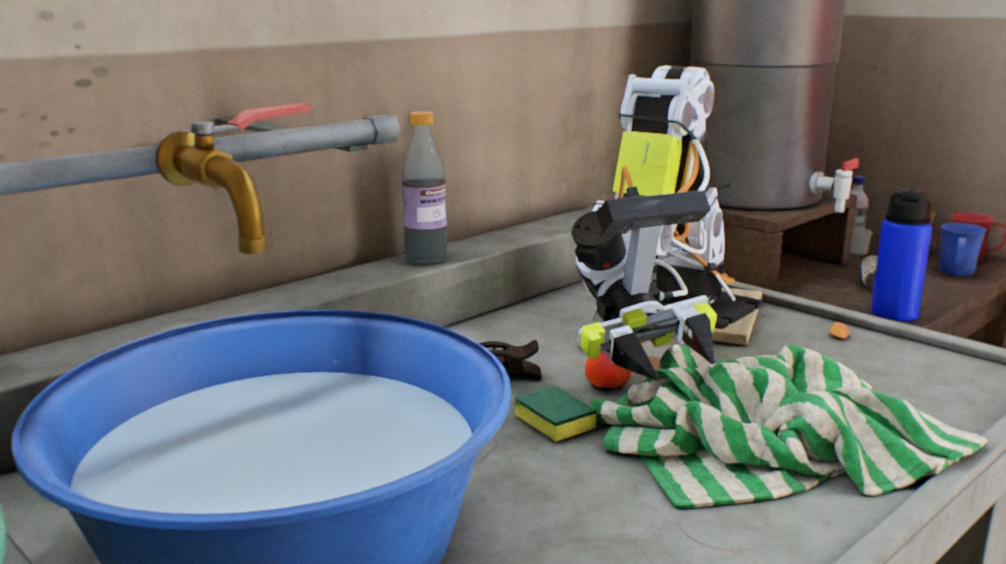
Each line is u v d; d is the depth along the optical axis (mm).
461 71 1407
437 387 904
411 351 928
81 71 1025
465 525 853
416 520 696
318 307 1173
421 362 921
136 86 1070
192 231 1159
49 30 993
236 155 848
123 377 859
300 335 957
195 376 917
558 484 921
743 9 1546
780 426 955
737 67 1578
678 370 1027
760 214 1622
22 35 976
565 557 805
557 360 1220
